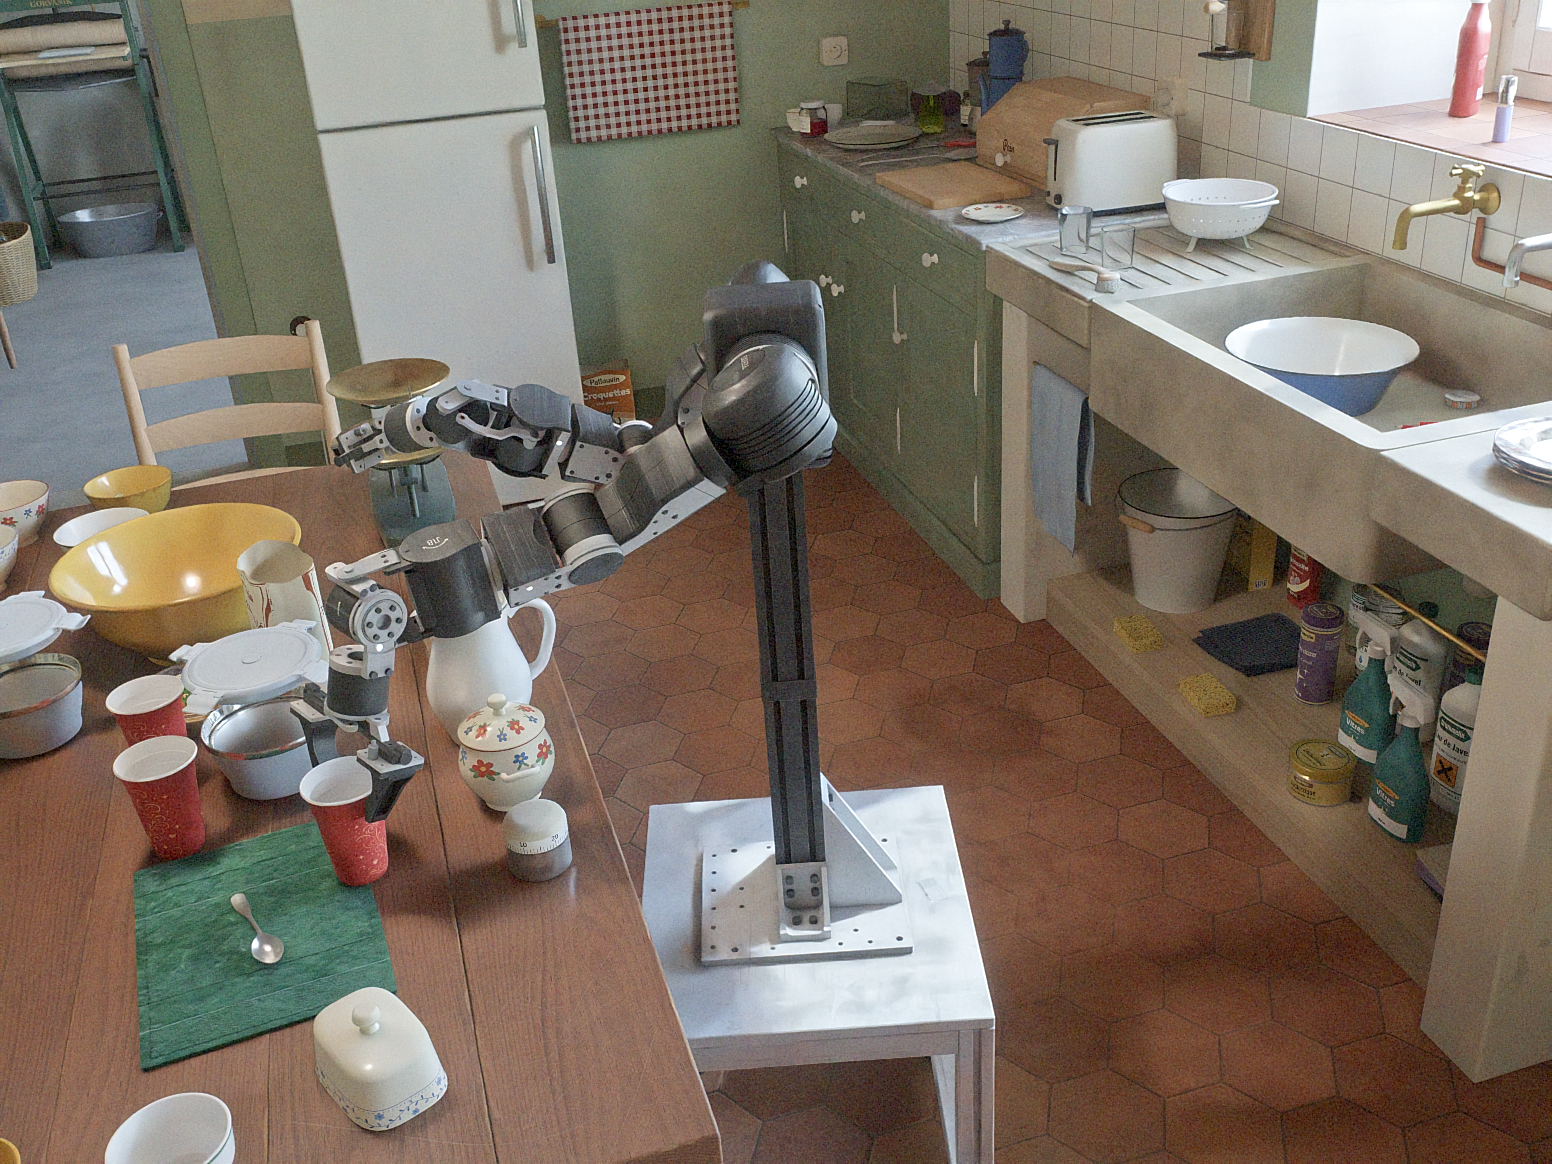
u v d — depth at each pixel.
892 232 3.635
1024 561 3.297
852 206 3.885
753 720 3.077
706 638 3.405
